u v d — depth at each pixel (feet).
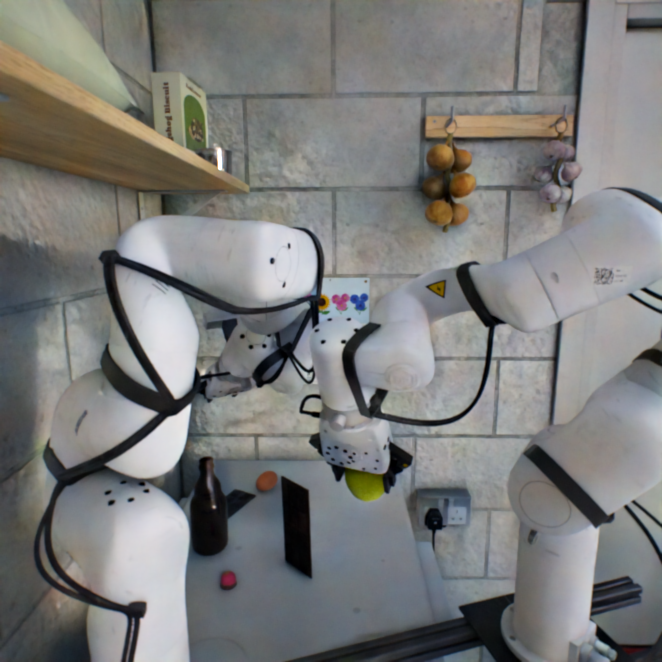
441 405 4.247
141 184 3.115
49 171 2.437
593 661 1.944
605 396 1.631
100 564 1.366
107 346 1.471
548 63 3.723
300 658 2.096
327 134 3.844
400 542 3.052
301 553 2.734
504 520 4.441
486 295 1.720
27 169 2.266
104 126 1.537
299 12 3.682
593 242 1.467
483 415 4.256
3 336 2.106
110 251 1.452
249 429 4.326
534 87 3.748
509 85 3.749
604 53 3.645
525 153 3.840
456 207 3.725
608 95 3.711
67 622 2.598
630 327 4.182
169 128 3.112
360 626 2.391
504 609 2.344
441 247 3.991
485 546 4.505
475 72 3.736
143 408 1.408
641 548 4.573
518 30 3.684
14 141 1.757
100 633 1.440
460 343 4.139
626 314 4.162
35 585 2.327
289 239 1.653
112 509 1.441
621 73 3.806
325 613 2.475
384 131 3.831
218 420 4.316
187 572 2.784
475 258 4.002
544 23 3.671
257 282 1.518
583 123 3.740
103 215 2.990
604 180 3.828
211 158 3.111
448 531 4.474
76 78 1.487
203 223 1.583
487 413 4.252
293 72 3.763
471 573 4.550
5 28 1.158
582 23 3.665
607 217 1.487
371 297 4.081
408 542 3.051
